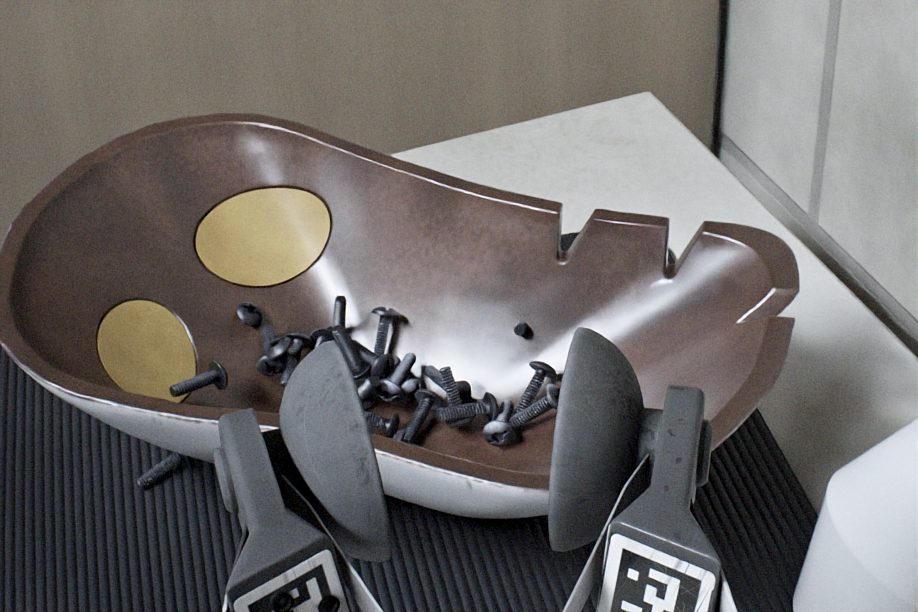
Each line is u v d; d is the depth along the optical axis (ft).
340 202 1.858
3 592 1.498
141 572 1.535
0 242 2.435
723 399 1.472
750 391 1.461
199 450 1.494
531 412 1.658
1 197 2.397
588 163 2.261
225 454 0.804
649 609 0.747
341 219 1.858
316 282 1.852
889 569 1.329
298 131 1.881
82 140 2.416
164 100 2.449
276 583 0.714
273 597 0.715
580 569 1.551
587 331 0.840
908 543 1.326
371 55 2.583
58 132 2.389
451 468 1.371
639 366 1.669
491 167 2.253
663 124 2.356
